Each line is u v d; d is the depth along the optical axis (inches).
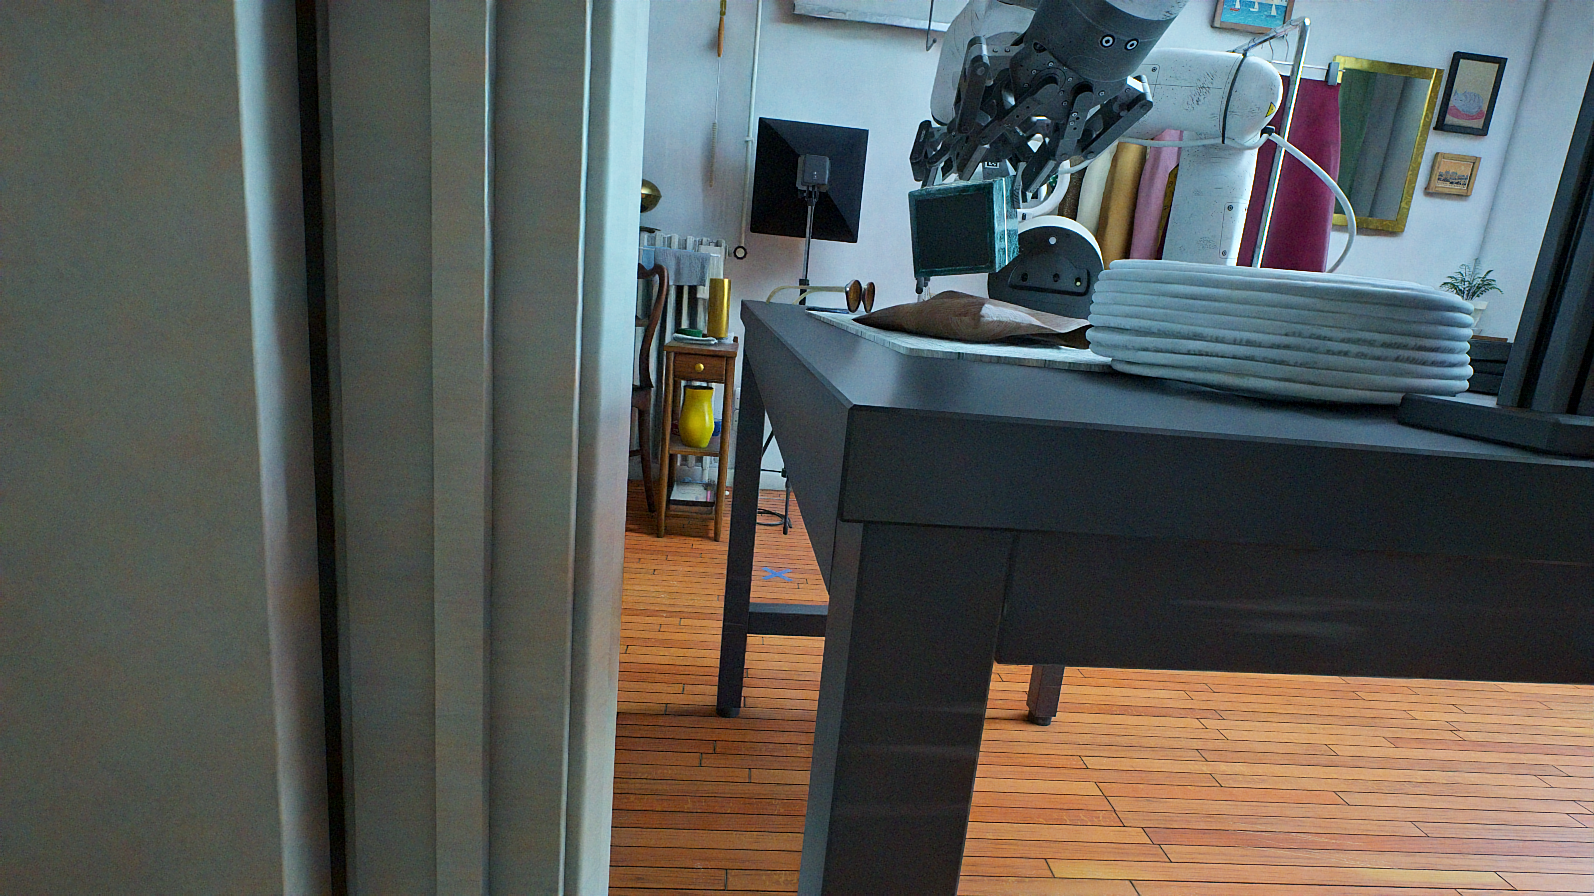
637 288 111.22
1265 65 36.85
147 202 10.89
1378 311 12.54
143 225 10.95
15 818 12.64
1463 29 119.49
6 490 11.53
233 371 11.50
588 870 16.50
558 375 13.58
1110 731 62.61
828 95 114.78
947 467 8.58
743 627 57.72
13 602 11.89
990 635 9.54
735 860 44.72
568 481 14.01
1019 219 104.39
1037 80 20.07
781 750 55.74
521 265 13.14
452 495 13.43
